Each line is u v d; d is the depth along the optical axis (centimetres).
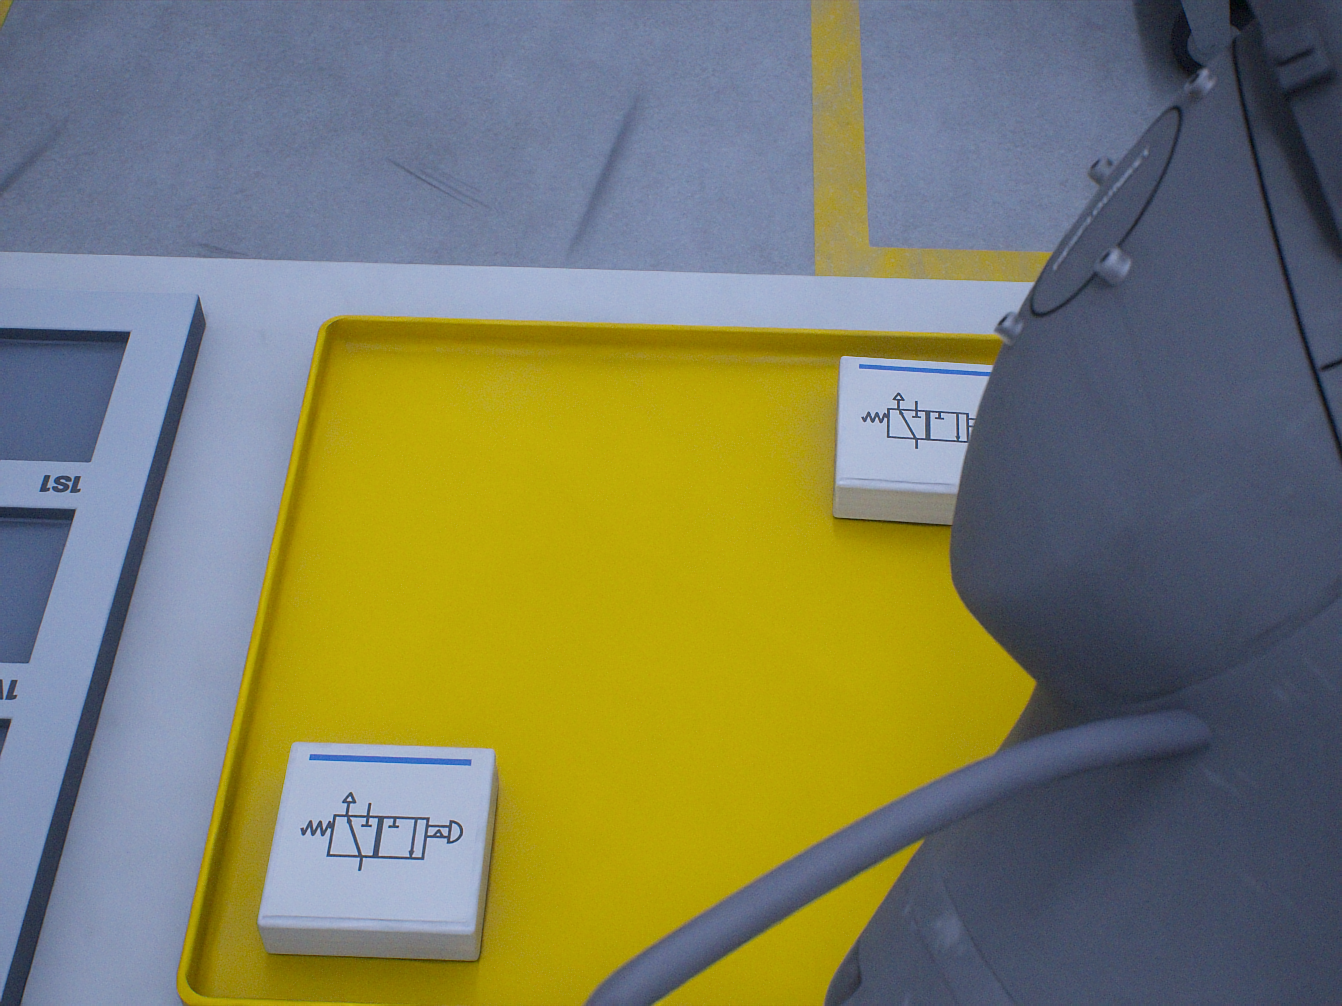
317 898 48.3
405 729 53.7
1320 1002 22.4
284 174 185.6
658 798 52.3
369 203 183.0
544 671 54.9
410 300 65.1
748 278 65.9
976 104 193.1
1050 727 26.3
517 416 61.3
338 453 60.2
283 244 179.2
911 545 58.0
